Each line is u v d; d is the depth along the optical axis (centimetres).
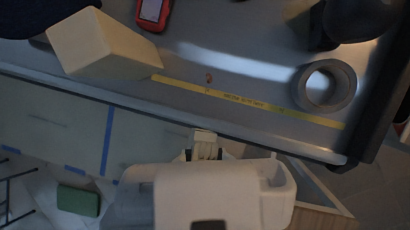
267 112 43.0
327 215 45.1
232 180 10.5
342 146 42.1
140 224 16.9
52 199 165.4
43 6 36.9
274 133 43.6
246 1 39.5
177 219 10.5
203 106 44.7
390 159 120.7
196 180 10.4
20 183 167.2
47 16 40.3
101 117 144.0
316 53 39.4
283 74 41.1
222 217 10.5
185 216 10.4
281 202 17.3
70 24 23.9
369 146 36.7
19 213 173.7
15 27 41.0
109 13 43.8
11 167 165.5
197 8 41.0
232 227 10.6
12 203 172.7
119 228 16.4
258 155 132.6
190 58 43.1
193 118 43.4
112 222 17.2
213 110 44.6
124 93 46.9
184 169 11.0
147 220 17.3
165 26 42.6
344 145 42.0
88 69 26.1
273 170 21.4
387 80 36.3
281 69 40.9
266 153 131.3
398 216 126.4
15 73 48.2
